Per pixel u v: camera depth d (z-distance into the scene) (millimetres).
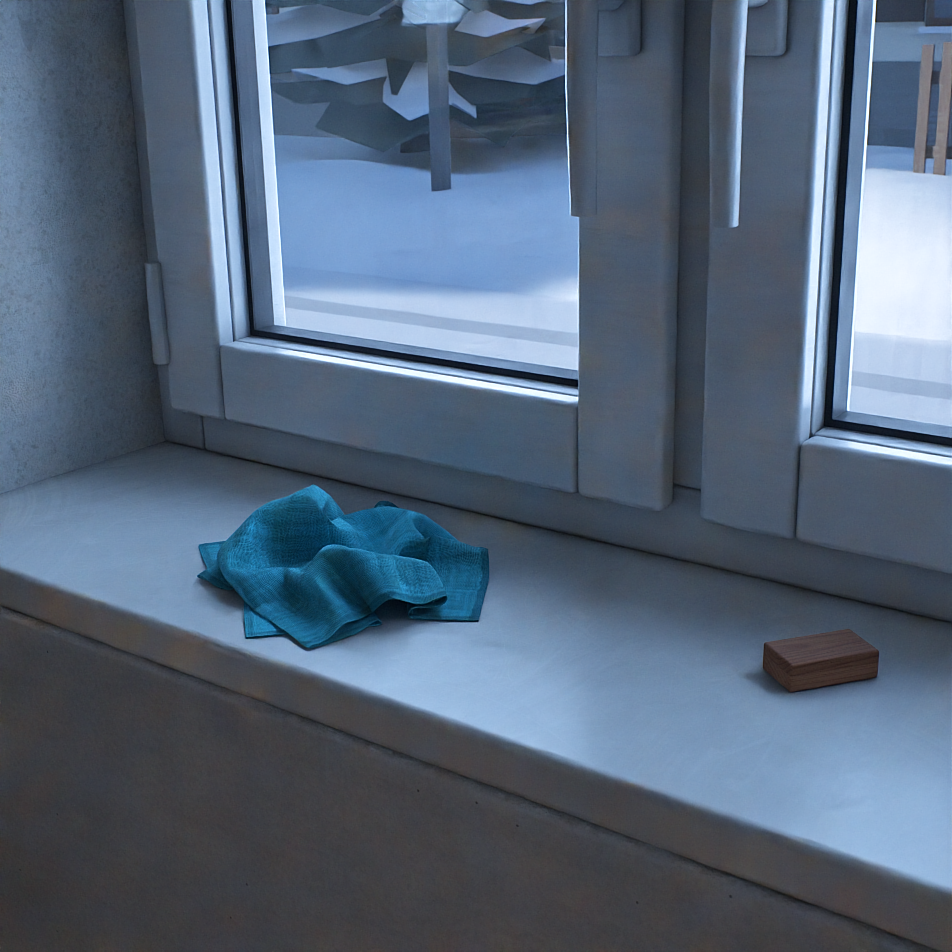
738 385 799
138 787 861
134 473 1081
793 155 742
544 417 888
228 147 1031
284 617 804
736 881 607
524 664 747
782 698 704
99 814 897
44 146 1020
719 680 724
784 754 651
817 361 789
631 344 835
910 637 769
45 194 1028
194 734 811
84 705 873
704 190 803
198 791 824
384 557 809
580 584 851
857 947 573
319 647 773
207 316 1053
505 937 699
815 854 578
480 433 923
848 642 727
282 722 760
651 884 631
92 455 1105
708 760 647
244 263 1065
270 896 809
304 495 881
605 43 780
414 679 733
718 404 810
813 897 583
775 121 743
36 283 1035
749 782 628
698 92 789
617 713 692
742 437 806
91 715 871
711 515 833
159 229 1060
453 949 725
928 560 758
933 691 707
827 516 787
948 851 573
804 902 591
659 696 709
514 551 906
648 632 782
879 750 652
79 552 920
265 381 1034
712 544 864
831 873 575
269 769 777
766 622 792
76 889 940
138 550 922
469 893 706
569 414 876
